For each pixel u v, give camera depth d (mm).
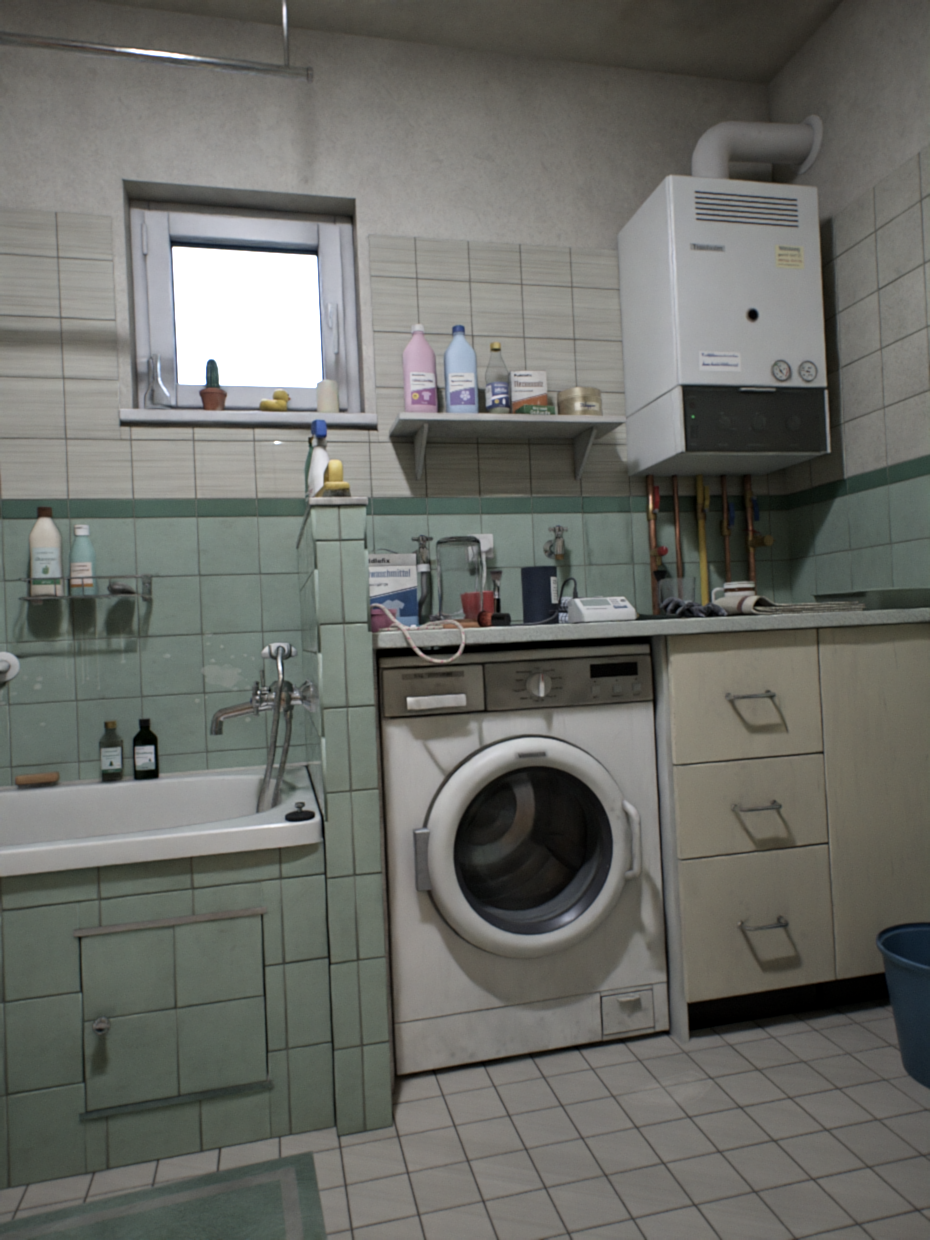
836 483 2345
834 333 2330
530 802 2157
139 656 2124
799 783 1824
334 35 2287
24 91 2102
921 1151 1386
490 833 2138
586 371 2425
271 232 2306
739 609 1861
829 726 1845
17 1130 1403
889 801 1875
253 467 2200
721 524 2488
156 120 2173
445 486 2319
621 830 1731
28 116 2102
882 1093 1555
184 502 2157
